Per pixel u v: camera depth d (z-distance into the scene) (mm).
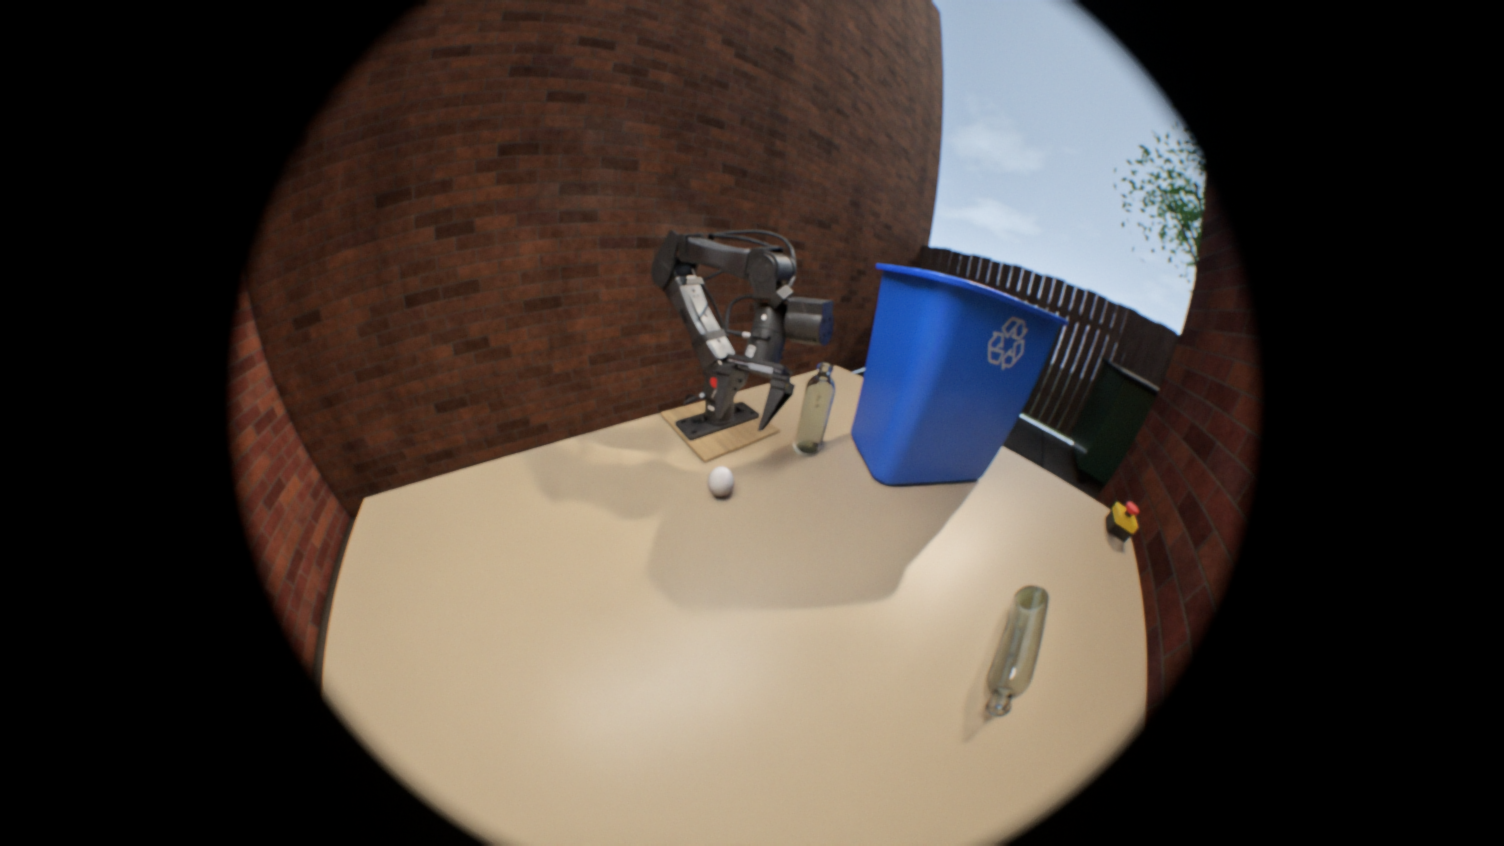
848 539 404
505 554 301
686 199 1493
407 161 505
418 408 998
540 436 1556
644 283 1592
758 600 313
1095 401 1776
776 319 458
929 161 2780
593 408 1722
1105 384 1618
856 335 3253
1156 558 226
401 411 928
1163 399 419
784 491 492
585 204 1186
